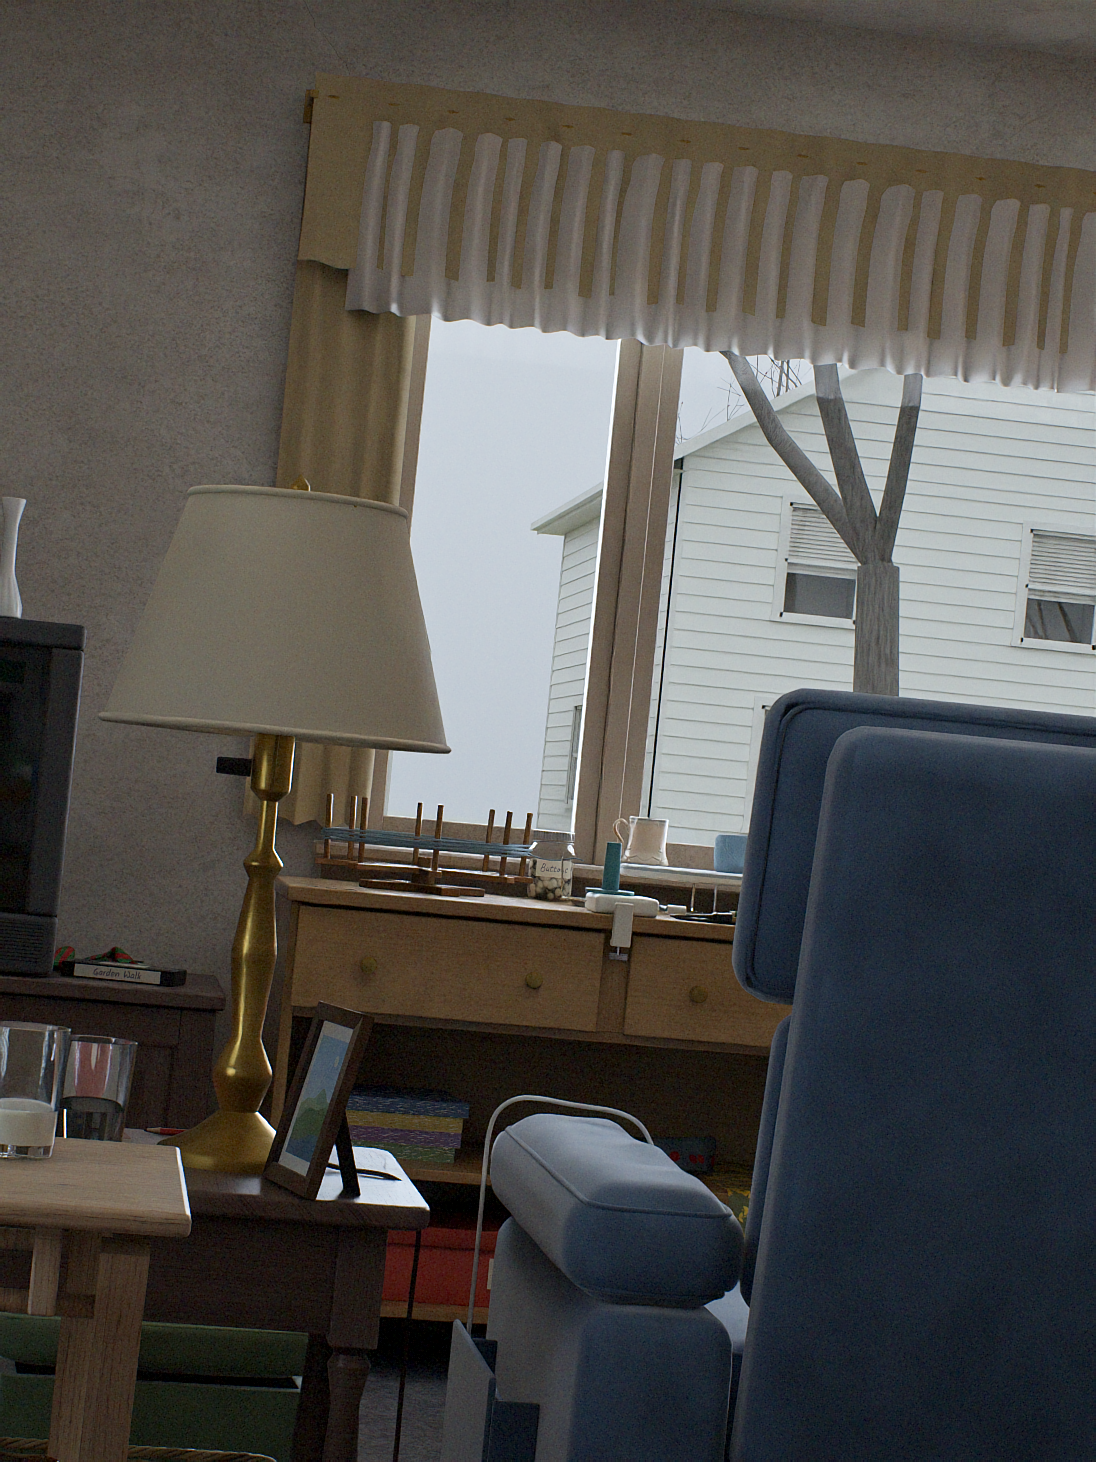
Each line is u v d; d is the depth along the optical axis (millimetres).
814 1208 2710
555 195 5494
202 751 5474
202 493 2898
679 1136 5482
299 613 2822
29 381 5440
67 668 4919
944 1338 2747
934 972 2681
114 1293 2018
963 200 5574
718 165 5505
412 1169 4955
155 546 5467
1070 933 2685
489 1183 4972
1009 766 2659
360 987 4929
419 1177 4956
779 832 2756
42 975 4971
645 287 5495
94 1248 2283
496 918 4949
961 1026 2692
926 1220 2721
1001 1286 2743
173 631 2850
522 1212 3100
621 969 5005
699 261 5494
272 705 2792
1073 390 5594
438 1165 5028
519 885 5534
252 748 5451
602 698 5666
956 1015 2689
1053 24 5504
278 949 5160
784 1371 2738
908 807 2648
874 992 2677
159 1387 3312
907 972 2678
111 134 5465
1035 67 5698
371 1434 4564
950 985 2684
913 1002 2683
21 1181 2069
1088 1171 2733
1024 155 5693
